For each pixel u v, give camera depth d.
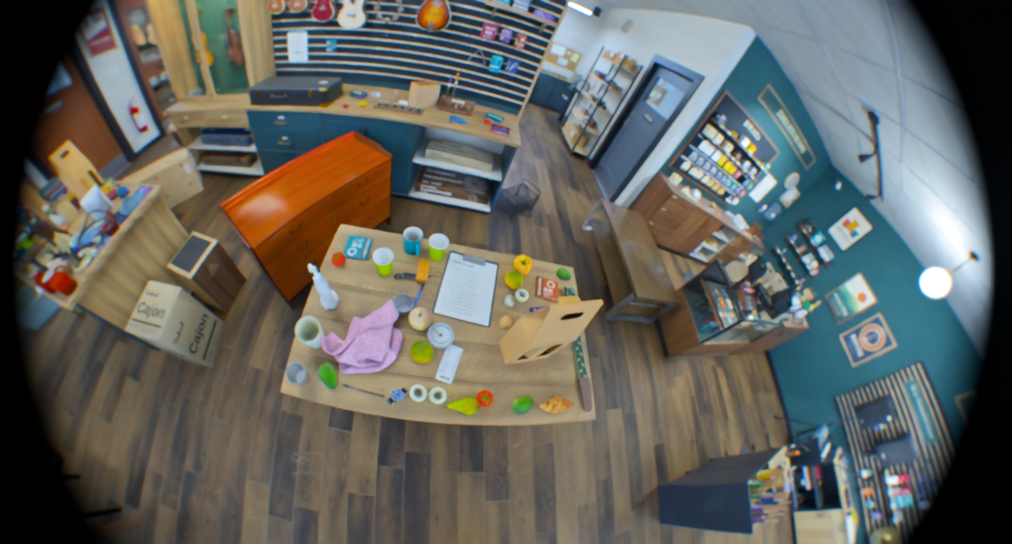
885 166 0.747
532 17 1.286
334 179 1.322
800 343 2.381
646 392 1.927
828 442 1.185
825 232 2.153
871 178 1.090
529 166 3.379
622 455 1.539
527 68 1.719
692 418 1.885
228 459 0.739
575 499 1.276
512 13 1.339
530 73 1.755
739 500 0.800
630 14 2.883
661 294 2.035
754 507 0.721
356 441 1.147
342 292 0.868
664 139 2.408
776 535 1.111
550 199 3.057
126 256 0.510
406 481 1.108
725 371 2.399
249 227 0.956
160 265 0.760
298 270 1.311
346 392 0.684
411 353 0.794
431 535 0.947
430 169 2.356
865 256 1.507
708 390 2.144
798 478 1.471
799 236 2.620
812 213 2.374
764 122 1.844
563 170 3.641
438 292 1.004
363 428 1.207
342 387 0.688
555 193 3.176
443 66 1.691
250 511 0.635
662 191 2.607
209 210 1.483
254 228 0.966
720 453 1.710
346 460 1.060
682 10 1.758
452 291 1.025
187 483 0.517
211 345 0.981
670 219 2.737
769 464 0.917
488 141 2.297
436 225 2.262
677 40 2.021
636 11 2.718
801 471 1.487
